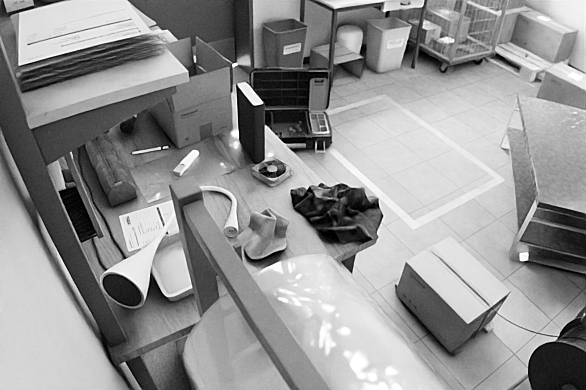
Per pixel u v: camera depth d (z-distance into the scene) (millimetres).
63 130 577
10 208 496
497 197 2683
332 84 3663
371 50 3865
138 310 988
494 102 3631
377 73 3927
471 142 3140
